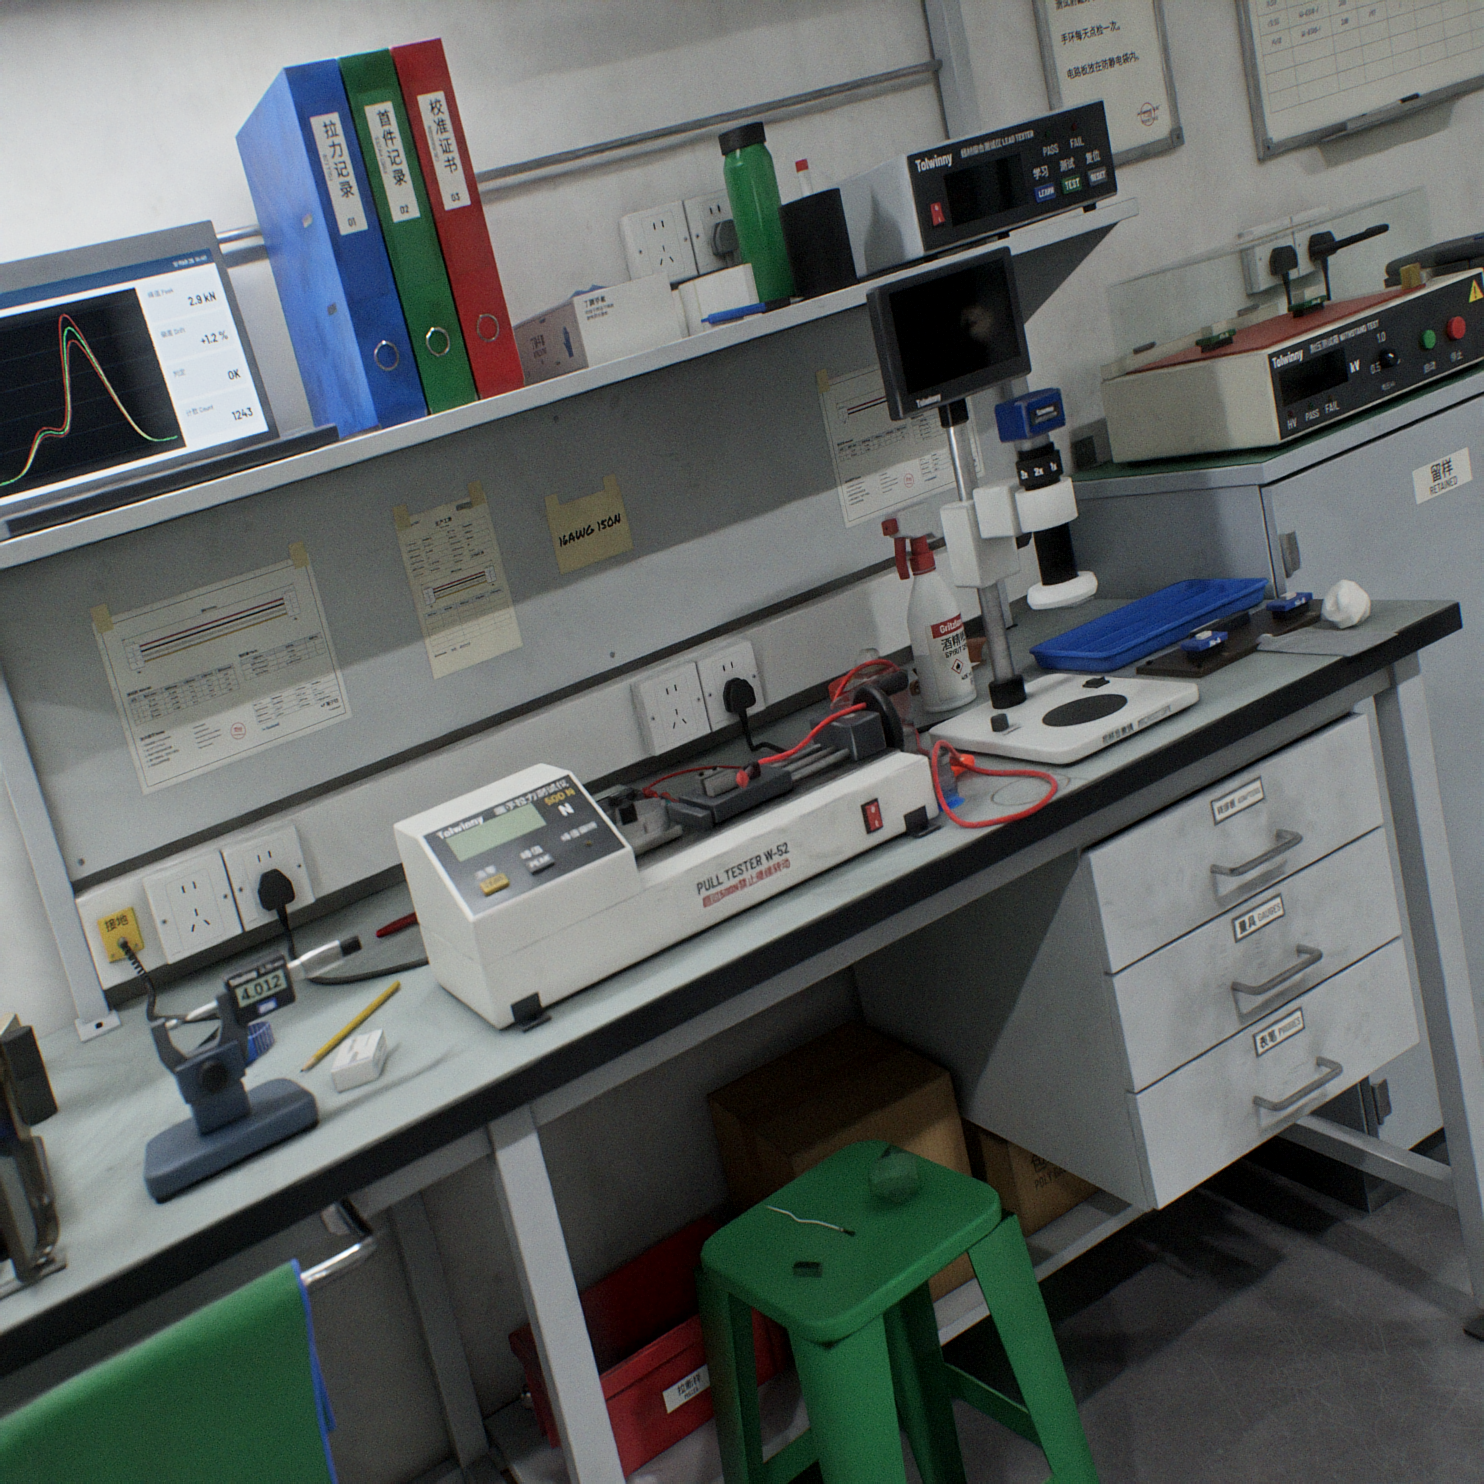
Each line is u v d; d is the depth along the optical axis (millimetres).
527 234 2109
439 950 1577
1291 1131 2282
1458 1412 1956
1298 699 1764
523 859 1496
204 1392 1210
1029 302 2341
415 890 1598
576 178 2135
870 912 1527
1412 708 1901
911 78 2361
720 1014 1516
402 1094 1394
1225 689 1801
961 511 1851
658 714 2129
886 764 1664
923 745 1948
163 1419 1199
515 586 2093
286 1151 1353
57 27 1848
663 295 1857
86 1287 1229
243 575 1937
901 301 1779
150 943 1888
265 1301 1224
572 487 2121
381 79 1690
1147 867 1735
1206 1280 2312
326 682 1988
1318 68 2705
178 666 1909
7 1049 1595
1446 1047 1980
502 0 2077
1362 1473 1908
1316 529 2155
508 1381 2191
